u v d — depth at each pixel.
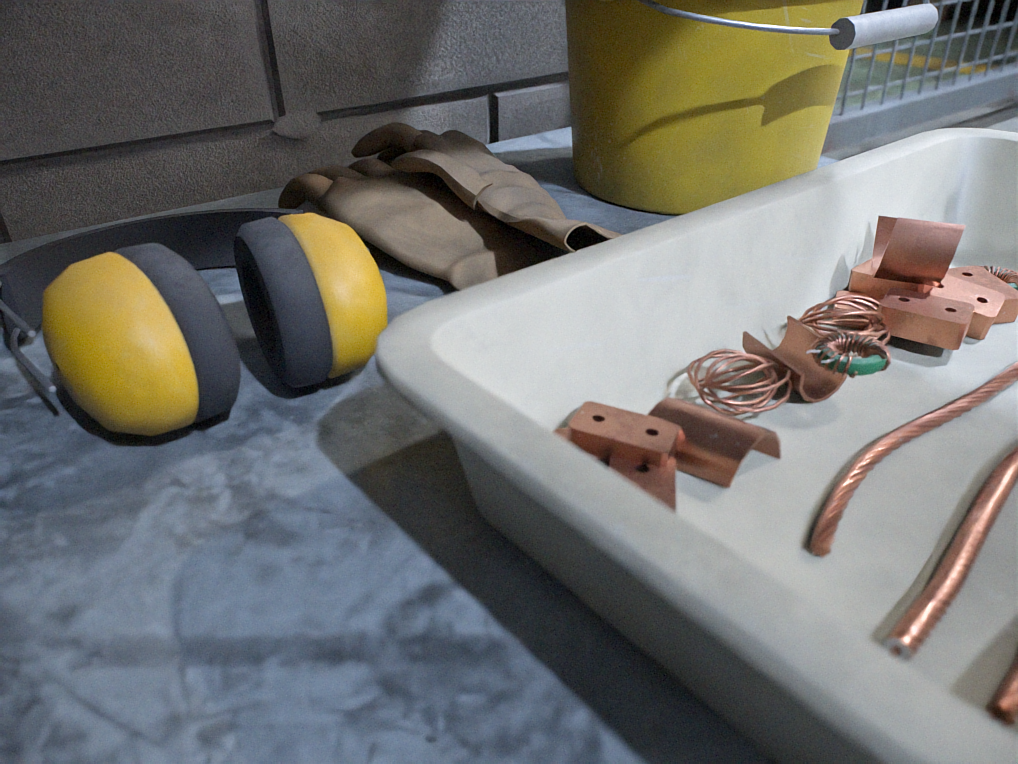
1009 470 0.300
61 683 0.237
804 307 0.417
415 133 0.534
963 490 0.302
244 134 0.612
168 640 0.250
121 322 0.294
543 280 0.305
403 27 0.649
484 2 0.683
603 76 0.541
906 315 0.382
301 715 0.227
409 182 0.518
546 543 0.257
